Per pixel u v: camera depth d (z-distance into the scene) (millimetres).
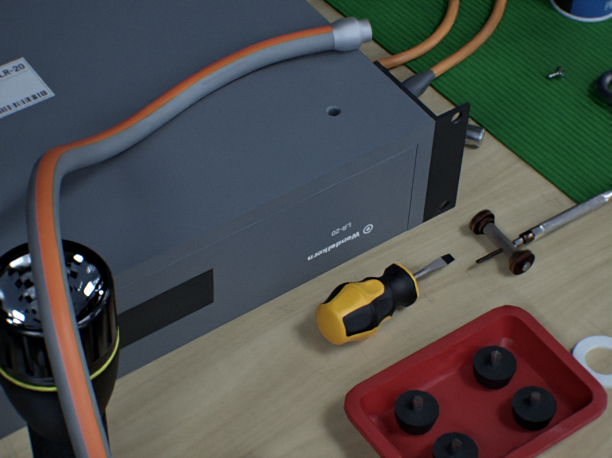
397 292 869
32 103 871
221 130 861
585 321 887
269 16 932
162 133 858
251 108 875
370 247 918
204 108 873
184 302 837
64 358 616
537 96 1017
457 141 900
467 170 970
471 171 970
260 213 826
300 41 893
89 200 820
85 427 616
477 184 962
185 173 837
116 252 795
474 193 956
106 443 623
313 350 866
